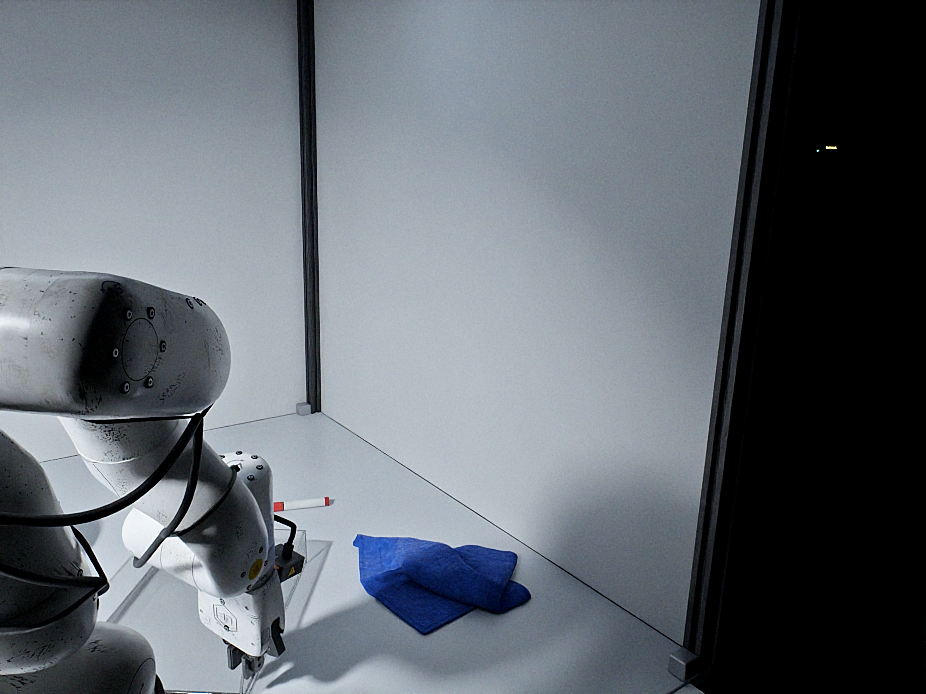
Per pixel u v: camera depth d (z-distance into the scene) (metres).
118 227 1.576
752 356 0.898
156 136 1.582
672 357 0.996
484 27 1.223
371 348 1.677
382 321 1.621
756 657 2.206
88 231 1.544
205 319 0.509
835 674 2.142
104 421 0.530
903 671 2.164
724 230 0.907
